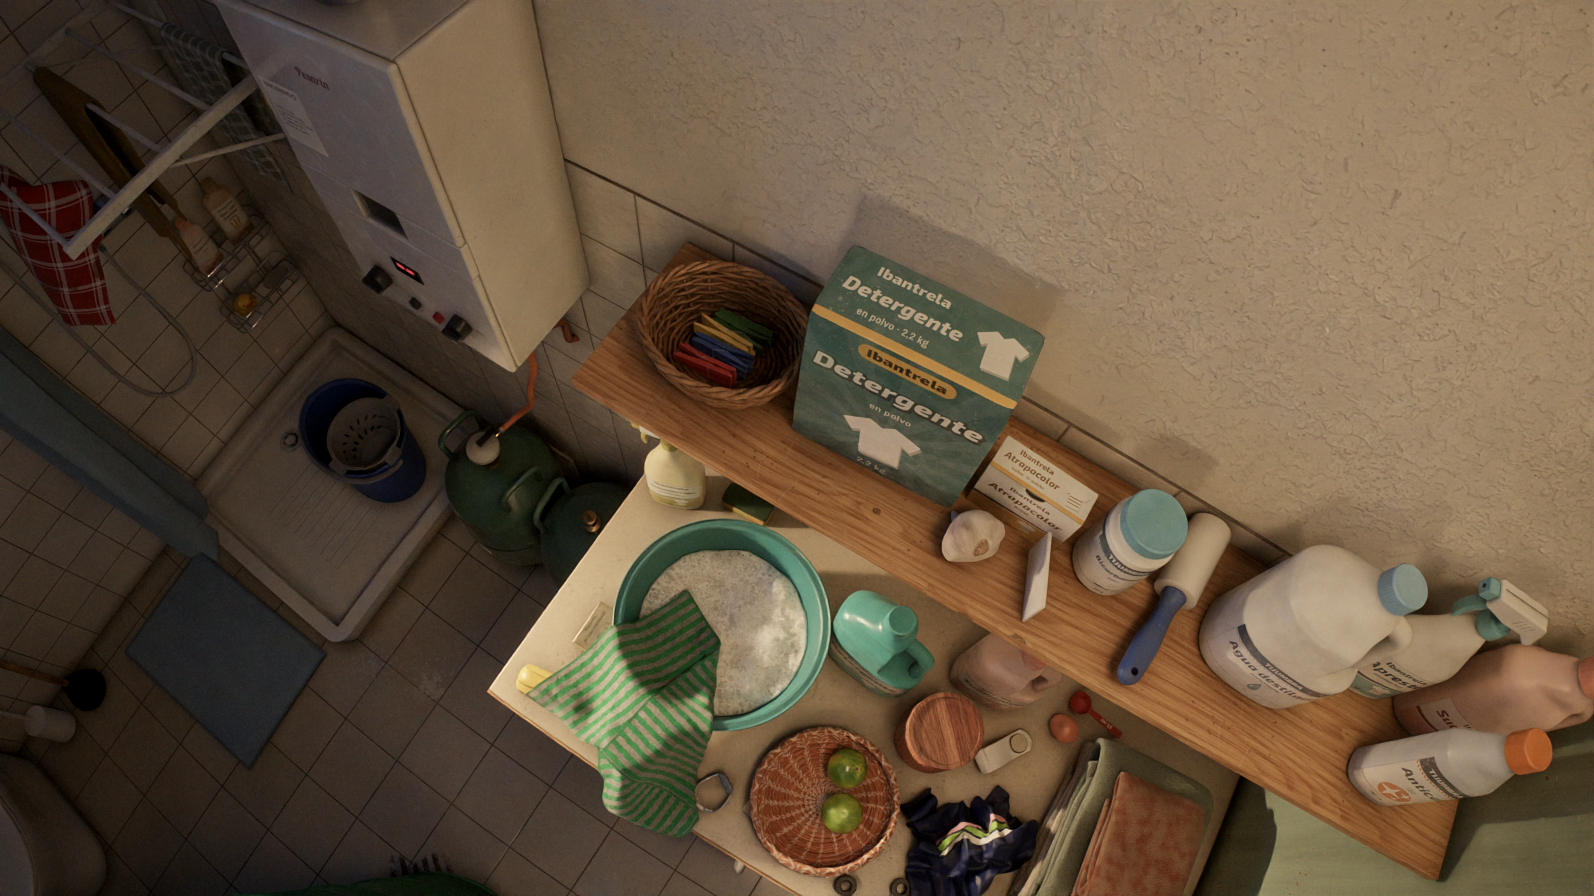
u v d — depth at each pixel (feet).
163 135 5.361
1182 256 2.088
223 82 3.878
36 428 4.591
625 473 6.643
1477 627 2.101
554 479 6.212
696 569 4.477
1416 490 2.175
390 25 2.338
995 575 2.849
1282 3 1.397
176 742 6.682
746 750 4.295
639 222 3.473
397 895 4.921
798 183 2.748
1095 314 2.464
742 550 4.529
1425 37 1.260
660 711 3.937
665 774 4.085
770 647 4.302
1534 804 2.177
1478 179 1.398
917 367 2.306
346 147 2.873
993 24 1.849
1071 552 2.897
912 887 3.954
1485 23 1.160
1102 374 2.665
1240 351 2.221
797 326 3.031
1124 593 2.840
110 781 6.446
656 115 2.840
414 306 3.895
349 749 6.828
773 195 2.873
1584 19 1.027
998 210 2.352
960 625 4.637
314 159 3.153
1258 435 2.439
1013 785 4.267
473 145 2.802
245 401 7.699
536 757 6.938
